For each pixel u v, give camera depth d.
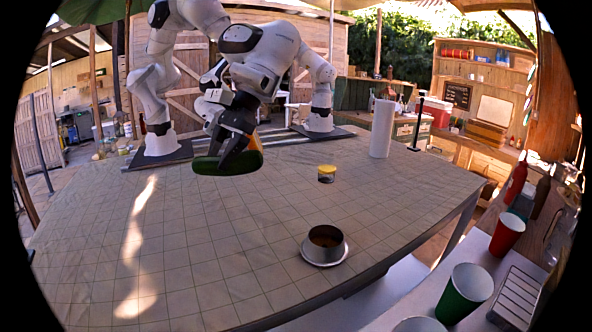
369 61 6.971
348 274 0.389
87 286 0.265
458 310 0.221
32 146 2.067
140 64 2.918
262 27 0.412
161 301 0.295
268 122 5.576
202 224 0.511
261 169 0.827
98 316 0.218
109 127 2.989
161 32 0.614
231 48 0.405
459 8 1.394
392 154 1.029
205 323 0.275
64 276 0.255
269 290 0.352
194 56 3.274
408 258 1.206
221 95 0.350
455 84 2.433
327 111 1.214
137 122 3.232
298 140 1.116
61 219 0.414
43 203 1.606
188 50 3.163
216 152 0.451
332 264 0.398
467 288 0.264
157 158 0.829
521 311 0.191
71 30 1.897
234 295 0.335
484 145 1.767
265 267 0.403
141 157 0.834
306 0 2.659
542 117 1.057
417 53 5.085
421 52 5.056
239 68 0.347
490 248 0.380
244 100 0.406
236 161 0.413
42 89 1.932
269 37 0.397
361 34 6.898
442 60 2.519
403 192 0.687
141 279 0.327
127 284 0.307
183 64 3.184
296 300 0.335
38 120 2.057
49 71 1.902
